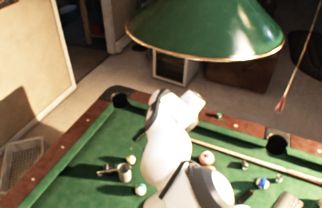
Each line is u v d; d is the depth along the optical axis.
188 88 2.866
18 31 2.082
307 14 4.714
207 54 0.338
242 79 2.649
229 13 0.343
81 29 4.823
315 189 0.922
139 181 1.110
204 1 0.353
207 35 0.343
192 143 1.255
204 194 0.369
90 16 5.457
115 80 3.165
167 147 0.480
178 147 0.490
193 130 1.329
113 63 3.534
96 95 2.944
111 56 3.719
